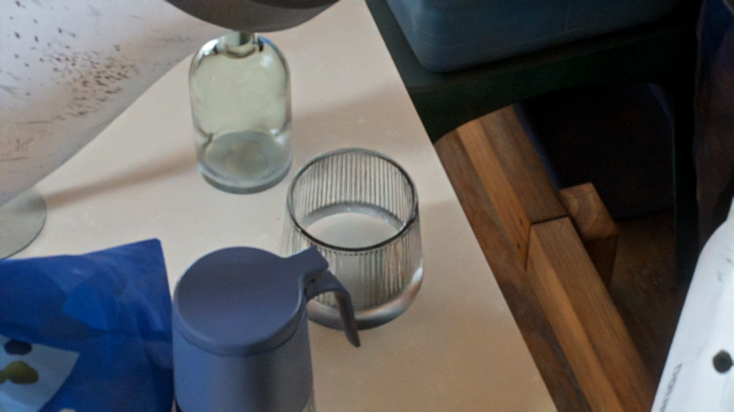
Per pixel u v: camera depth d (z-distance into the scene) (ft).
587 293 6.233
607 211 6.519
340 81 4.359
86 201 4.090
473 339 3.841
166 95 4.319
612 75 6.129
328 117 4.278
